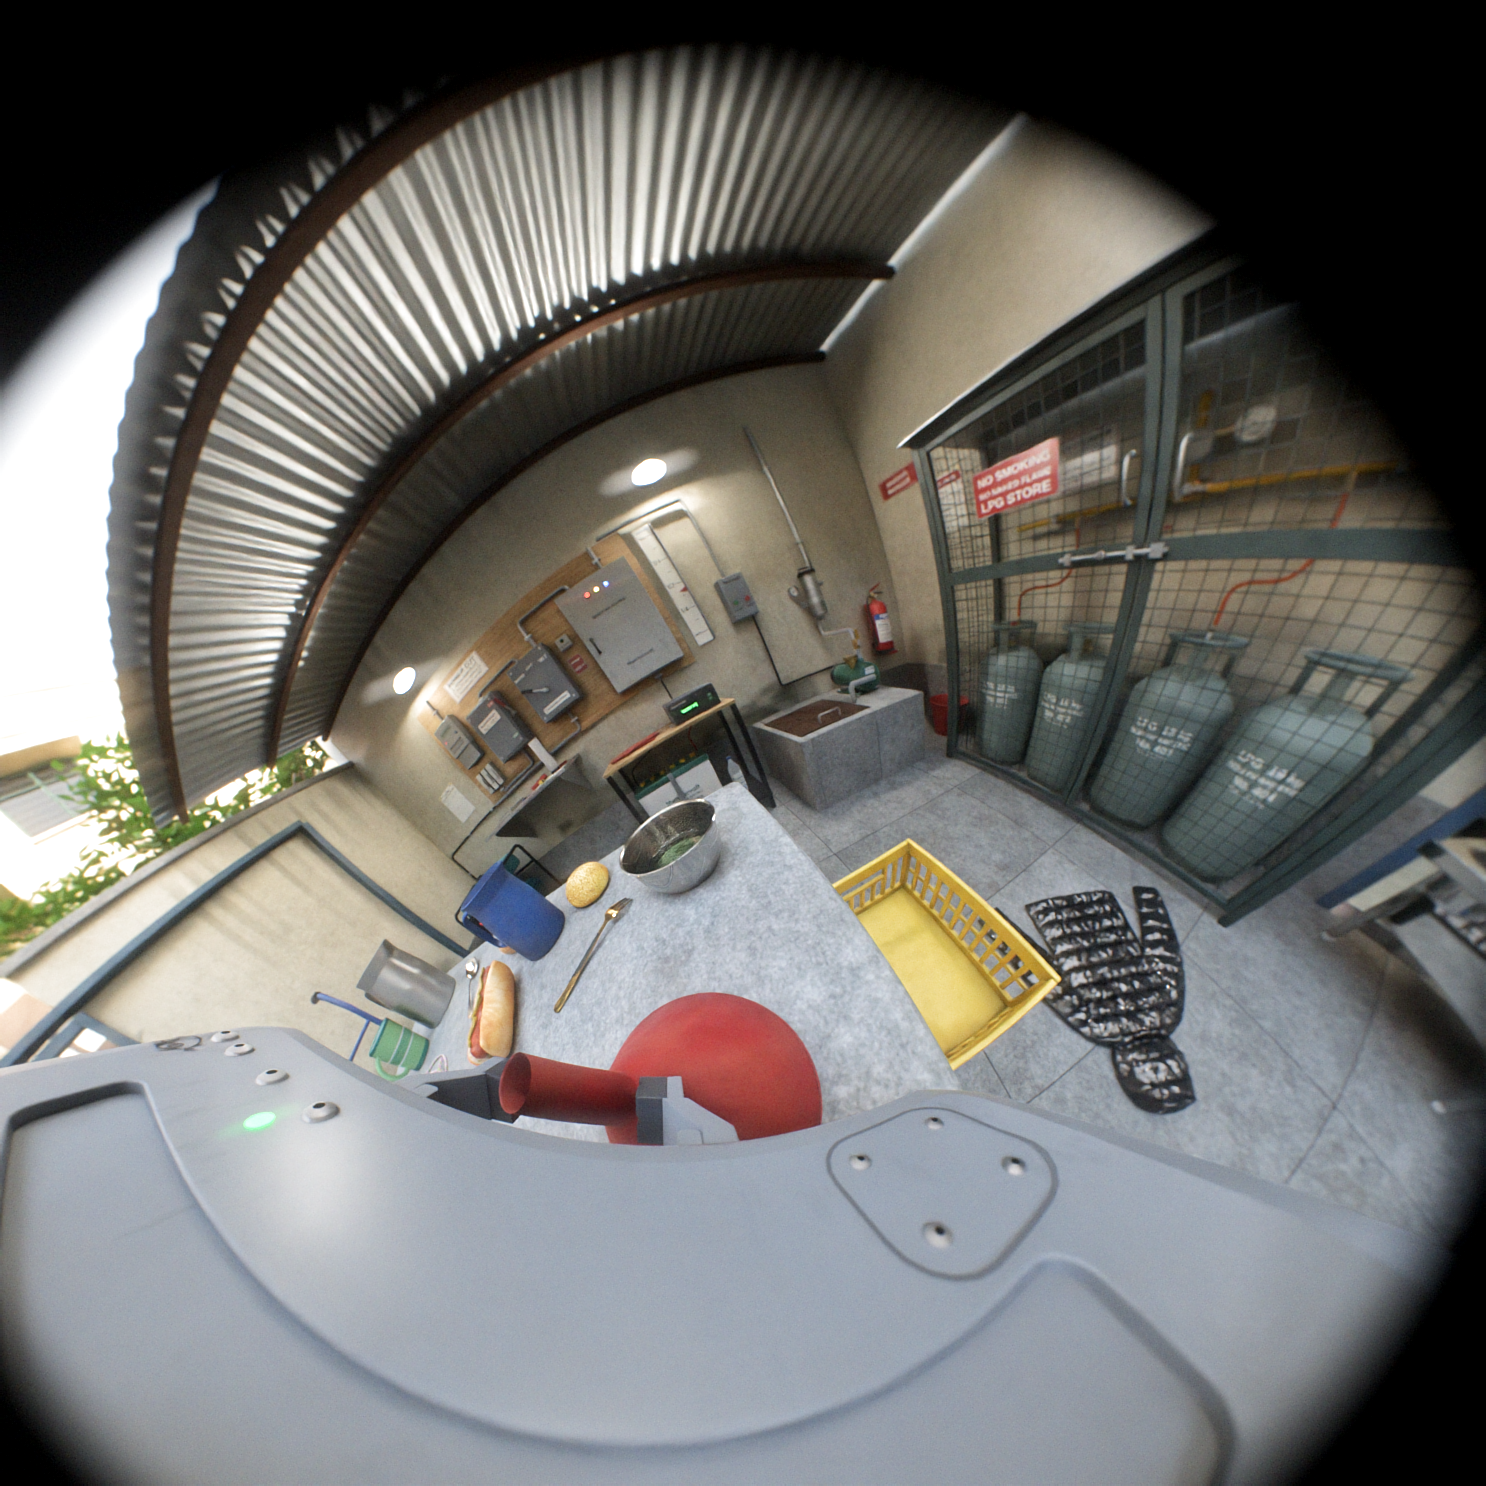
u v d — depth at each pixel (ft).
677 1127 0.178
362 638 1.860
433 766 4.404
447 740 3.931
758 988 0.527
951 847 2.689
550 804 5.866
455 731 3.866
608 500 1.781
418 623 2.318
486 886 0.829
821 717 3.880
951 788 3.176
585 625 3.183
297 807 2.133
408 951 4.100
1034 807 2.043
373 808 4.009
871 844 3.513
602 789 5.894
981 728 2.710
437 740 4.005
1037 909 1.520
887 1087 0.287
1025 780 2.119
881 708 3.238
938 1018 1.143
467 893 6.402
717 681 4.615
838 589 3.163
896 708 3.222
